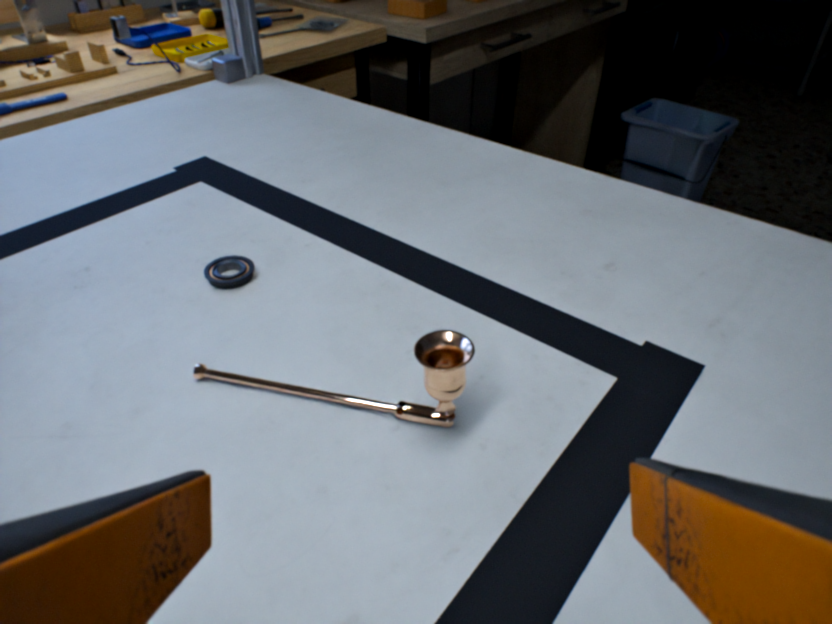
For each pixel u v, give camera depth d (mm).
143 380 340
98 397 329
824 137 2862
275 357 357
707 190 2396
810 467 299
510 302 403
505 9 1312
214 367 350
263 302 400
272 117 670
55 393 331
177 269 429
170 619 236
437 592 246
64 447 302
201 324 380
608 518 274
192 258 441
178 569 100
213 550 259
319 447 304
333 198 519
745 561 74
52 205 501
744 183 2452
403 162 580
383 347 366
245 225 480
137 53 972
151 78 870
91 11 1090
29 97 799
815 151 2726
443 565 255
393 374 347
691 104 3207
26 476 288
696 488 89
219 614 238
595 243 466
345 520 272
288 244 458
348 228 478
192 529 106
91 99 796
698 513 87
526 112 2392
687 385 343
